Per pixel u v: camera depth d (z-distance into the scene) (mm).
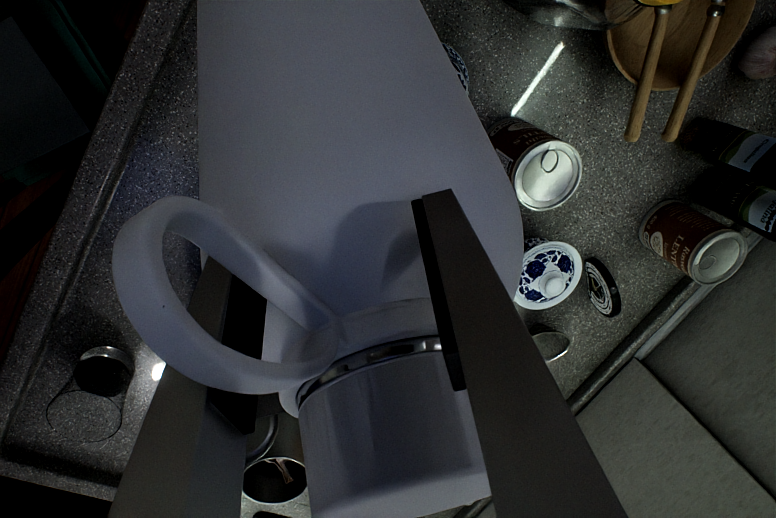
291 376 71
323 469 91
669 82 557
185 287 630
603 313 718
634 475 715
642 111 548
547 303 662
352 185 94
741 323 698
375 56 115
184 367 59
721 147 581
